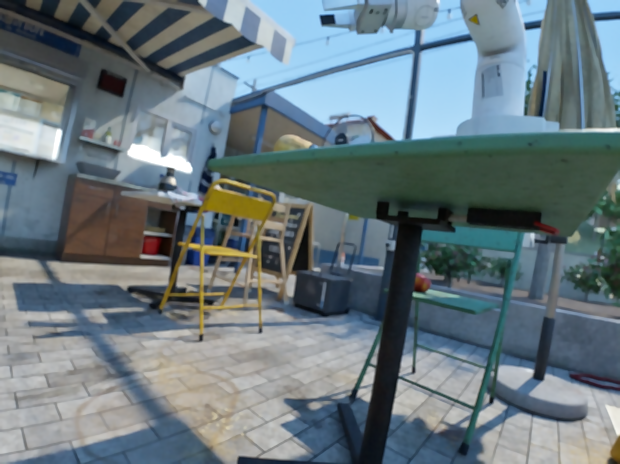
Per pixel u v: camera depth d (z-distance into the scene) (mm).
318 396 1131
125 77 3354
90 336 1271
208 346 1438
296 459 763
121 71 3307
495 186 432
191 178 4208
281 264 2674
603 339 1706
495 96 435
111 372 1017
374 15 559
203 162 4323
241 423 883
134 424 774
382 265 7592
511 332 2052
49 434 642
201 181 4272
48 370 920
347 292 2591
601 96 1175
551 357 1878
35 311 1396
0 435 574
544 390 1237
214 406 947
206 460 701
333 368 1423
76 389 862
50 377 884
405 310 691
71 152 3037
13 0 2219
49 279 2042
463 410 1156
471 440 946
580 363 1768
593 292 4565
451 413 1123
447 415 1104
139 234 3263
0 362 872
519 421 1098
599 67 1208
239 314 2100
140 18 2507
